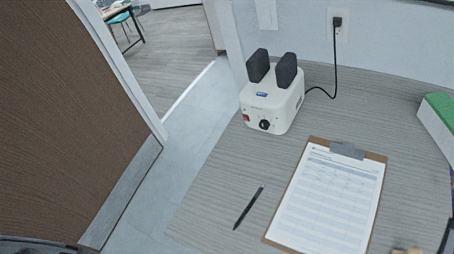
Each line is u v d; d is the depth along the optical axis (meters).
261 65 0.610
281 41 0.744
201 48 2.980
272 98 0.590
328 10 0.600
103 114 1.238
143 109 1.613
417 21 0.522
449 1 0.432
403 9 0.515
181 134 1.967
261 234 0.488
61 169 1.015
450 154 0.531
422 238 0.431
